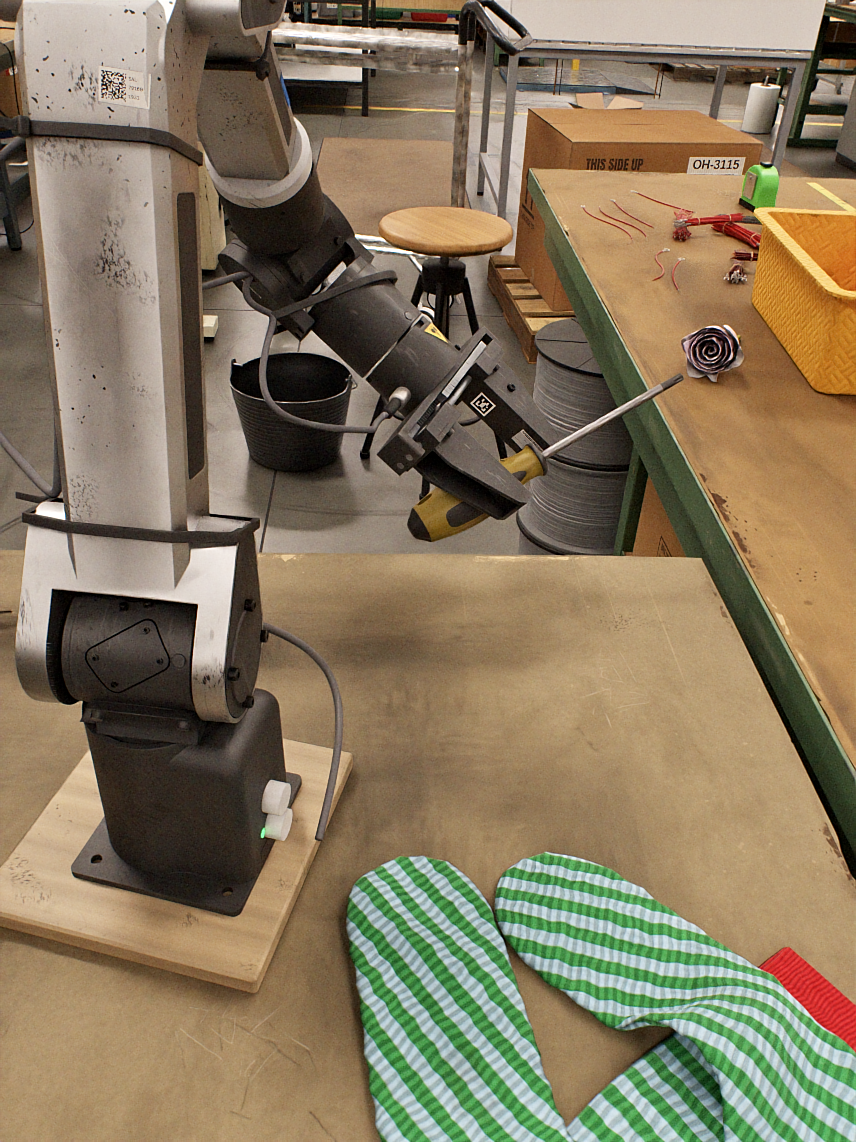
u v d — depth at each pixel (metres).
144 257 0.336
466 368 0.638
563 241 1.452
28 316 3.409
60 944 0.449
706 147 3.072
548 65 9.240
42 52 0.313
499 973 0.438
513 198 5.038
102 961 0.442
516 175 5.465
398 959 0.441
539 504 1.970
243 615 0.406
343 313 0.588
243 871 0.455
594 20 3.730
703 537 0.815
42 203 0.332
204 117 0.461
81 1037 0.413
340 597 0.678
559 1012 0.431
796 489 0.832
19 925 0.447
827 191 1.741
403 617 0.662
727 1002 0.415
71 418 0.363
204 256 3.780
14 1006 0.423
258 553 0.719
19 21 0.314
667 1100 0.392
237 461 2.606
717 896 0.485
